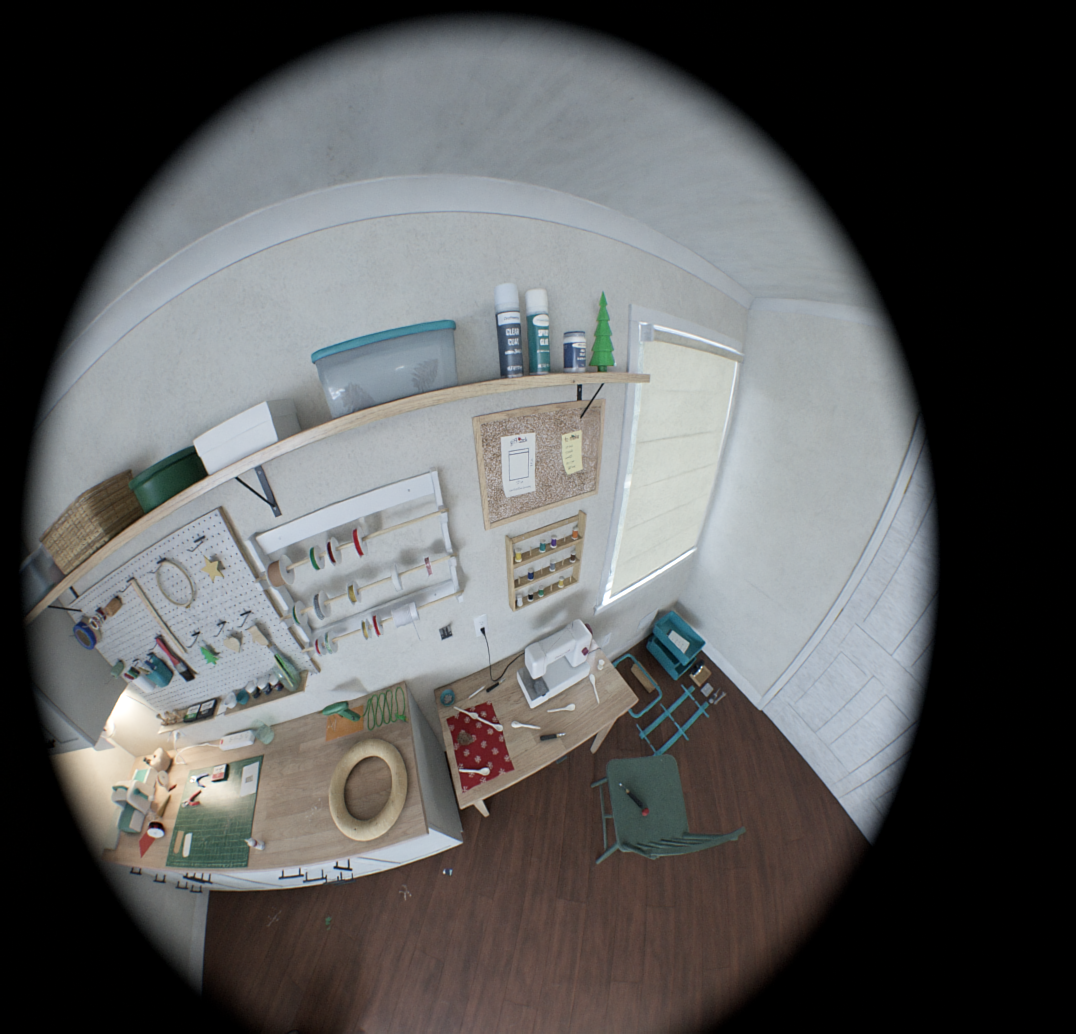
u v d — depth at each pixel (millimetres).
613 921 794
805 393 738
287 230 336
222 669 761
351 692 1104
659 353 823
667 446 1080
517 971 702
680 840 716
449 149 290
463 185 395
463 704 1224
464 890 1040
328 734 988
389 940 830
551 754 984
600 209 484
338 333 513
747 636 1438
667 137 192
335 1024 437
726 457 1365
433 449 753
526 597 1206
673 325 783
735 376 1052
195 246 236
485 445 790
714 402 1071
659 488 1198
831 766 710
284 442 406
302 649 874
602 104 168
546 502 983
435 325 424
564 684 1156
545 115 212
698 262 641
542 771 1508
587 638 1103
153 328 283
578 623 1167
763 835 777
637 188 369
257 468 570
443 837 921
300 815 721
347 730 1003
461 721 1157
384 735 983
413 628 1056
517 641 1368
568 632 1138
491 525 933
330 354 381
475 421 737
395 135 231
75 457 253
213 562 576
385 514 791
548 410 799
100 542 283
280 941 707
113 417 301
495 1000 601
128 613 492
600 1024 427
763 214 257
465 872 1114
